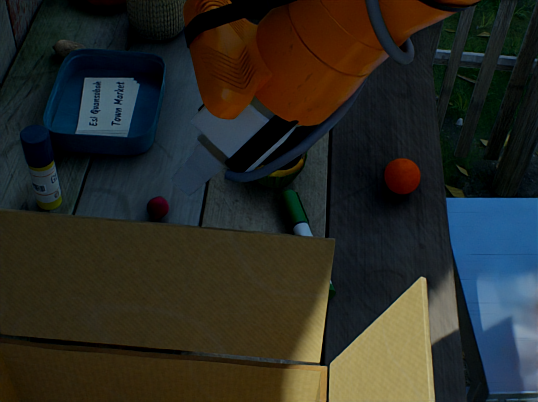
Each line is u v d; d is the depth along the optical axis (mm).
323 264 515
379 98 1028
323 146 960
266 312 532
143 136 910
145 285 526
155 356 549
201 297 529
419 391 423
